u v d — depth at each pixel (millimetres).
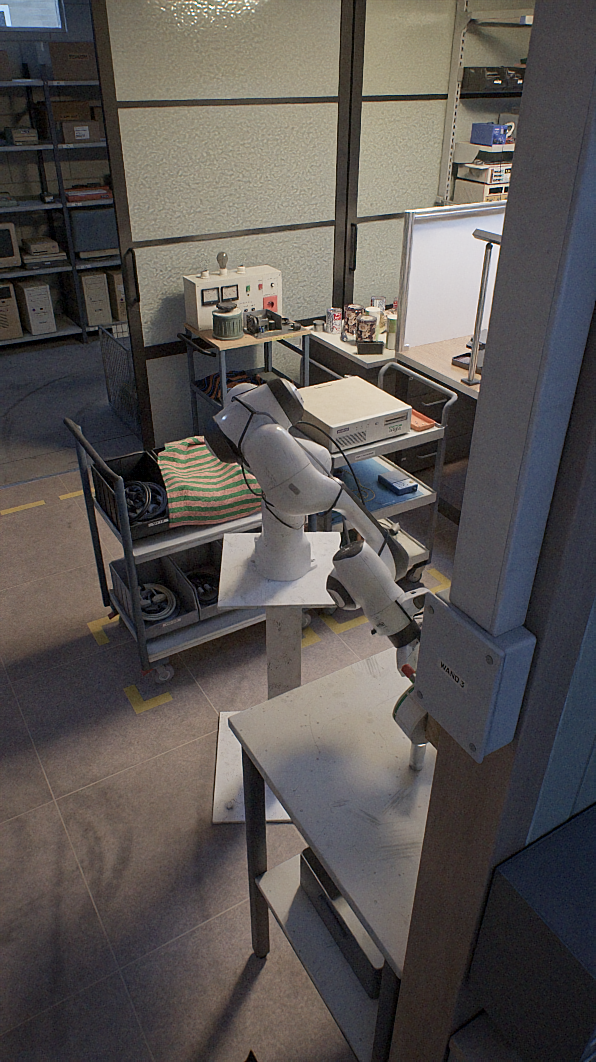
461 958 908
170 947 1962
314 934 1615
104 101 3248
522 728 680
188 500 2493
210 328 3761
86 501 2696
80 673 2818
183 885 2108
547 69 428
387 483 3080
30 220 5799
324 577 1992
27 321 5759
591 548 589
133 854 2188
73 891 2090
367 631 3036
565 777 789
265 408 1477
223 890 2097
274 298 3863
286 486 1424
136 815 2299
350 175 4025
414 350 3422
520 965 807
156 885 2107
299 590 1943
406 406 2817
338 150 3921
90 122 5263
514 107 4189
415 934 1005
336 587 1463
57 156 5223
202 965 1924
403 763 1418
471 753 677
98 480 2589
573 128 424
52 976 1899
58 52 4959
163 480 2618
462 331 3578
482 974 886
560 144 434
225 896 2082
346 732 1481
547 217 456
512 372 516
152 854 2188
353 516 1501
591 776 830
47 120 5325
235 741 2532
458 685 664
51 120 5101
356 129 3917
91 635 3001
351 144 3943
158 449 2726
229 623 2809
